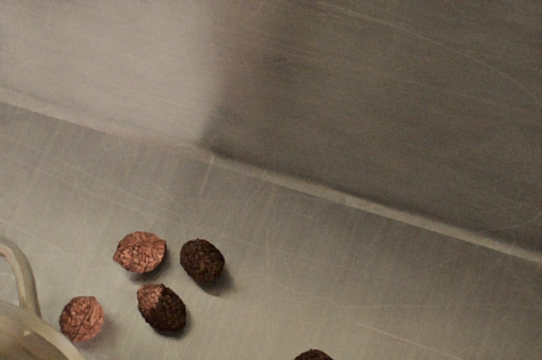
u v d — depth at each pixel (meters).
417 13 0.396
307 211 0.562
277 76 0.477
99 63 0.531
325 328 0.538
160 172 0.579
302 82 0.474
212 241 0.561
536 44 0.387
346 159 0.528
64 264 0.564
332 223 0.558
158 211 0.570
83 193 0.578
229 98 0.514
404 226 0.554
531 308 0.531
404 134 0.483
